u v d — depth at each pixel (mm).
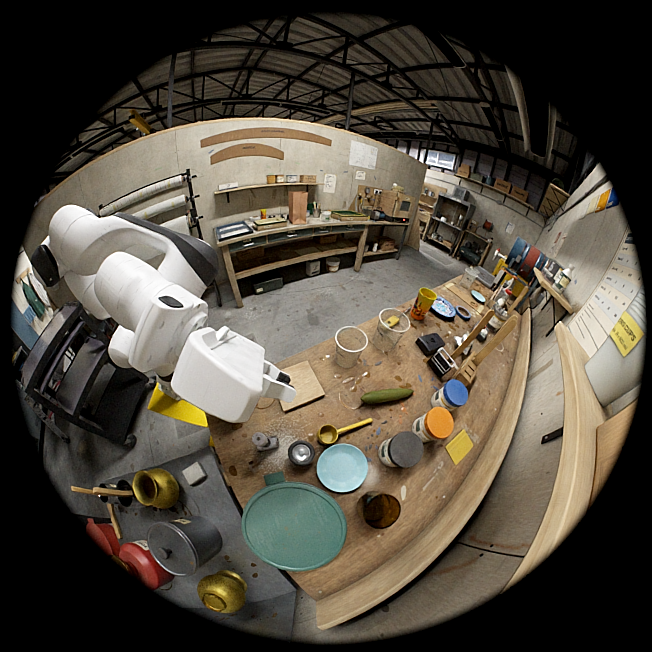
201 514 243
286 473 319
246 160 1358
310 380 482
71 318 337
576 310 263
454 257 4289
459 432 391
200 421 493
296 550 135
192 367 102
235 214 1773
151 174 822
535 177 1410
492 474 219
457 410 442
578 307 252
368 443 384
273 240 1663
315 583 121
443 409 362
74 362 461
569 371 90
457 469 315
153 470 240
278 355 1586
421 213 4434
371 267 2942
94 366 526
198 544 132
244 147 1222
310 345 1697
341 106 2631
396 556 165
